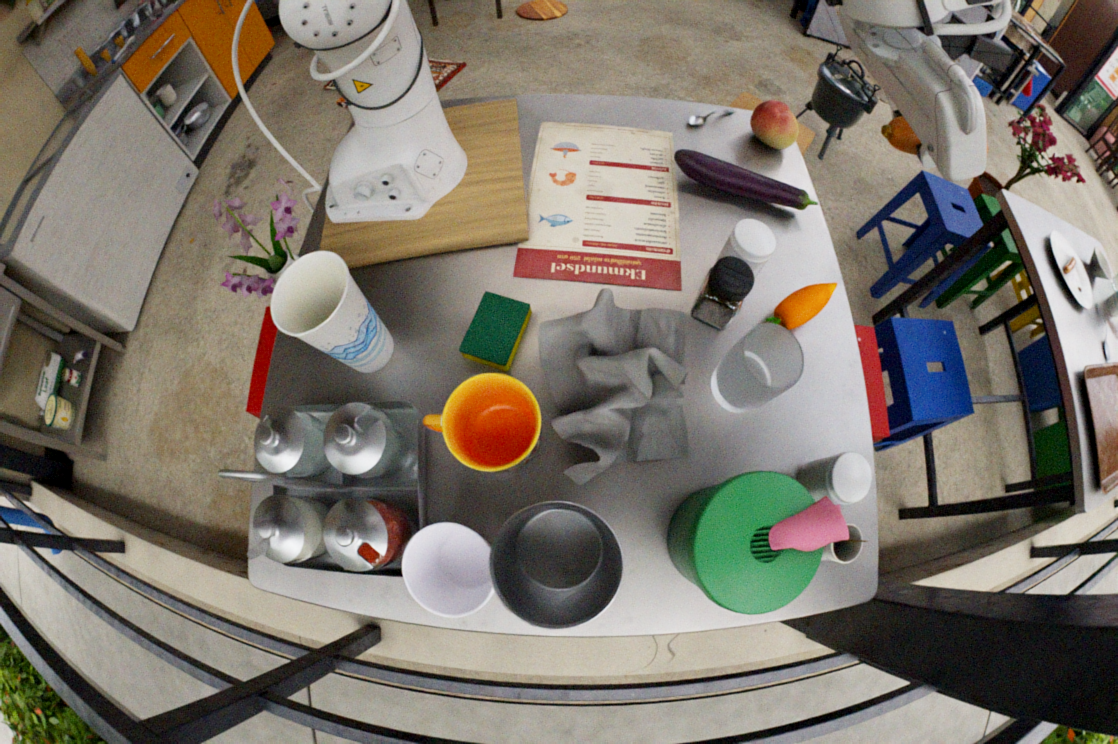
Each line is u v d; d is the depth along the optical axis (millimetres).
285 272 366
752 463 464
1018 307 1092
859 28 217
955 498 1128
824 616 555
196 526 1104
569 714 971
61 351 1110
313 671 547
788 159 614
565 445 472
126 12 931
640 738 940
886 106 1801
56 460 1066
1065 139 2190
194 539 1089
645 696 610
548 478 461
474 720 959
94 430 1195
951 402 786
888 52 196
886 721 882
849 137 1666
